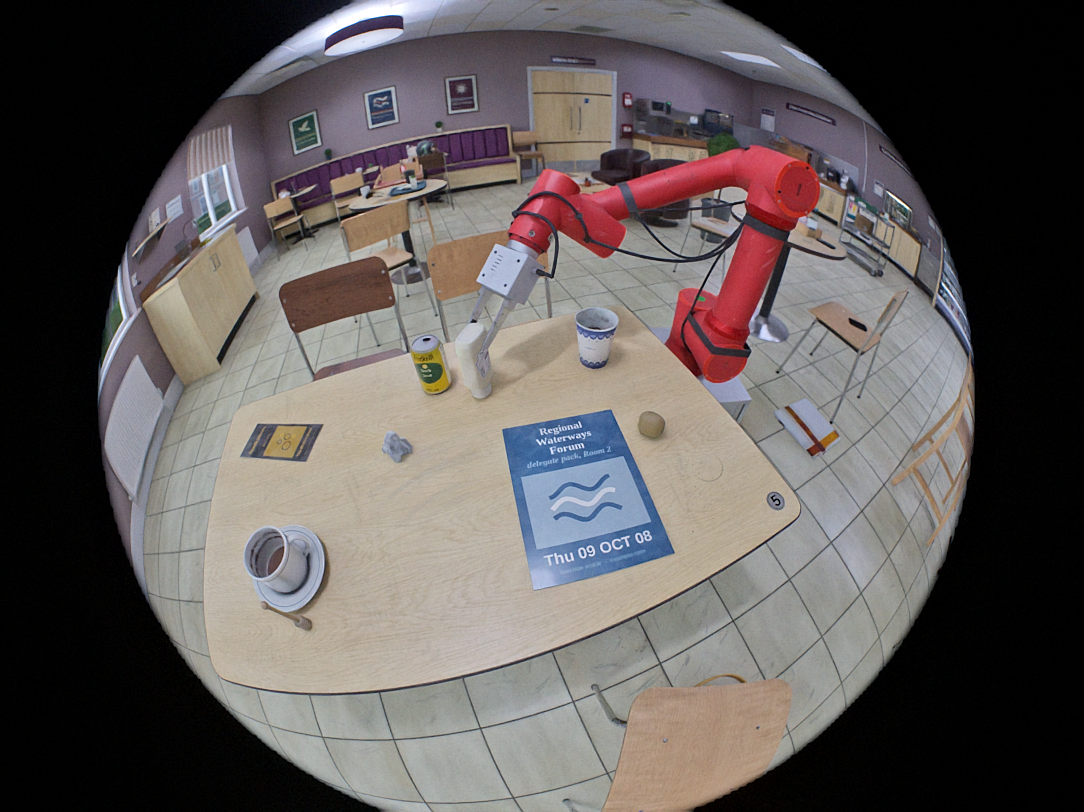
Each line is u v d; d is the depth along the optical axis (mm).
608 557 470
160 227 1315
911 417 1476
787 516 484
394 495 556
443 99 4381
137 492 1120
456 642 392
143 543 985
